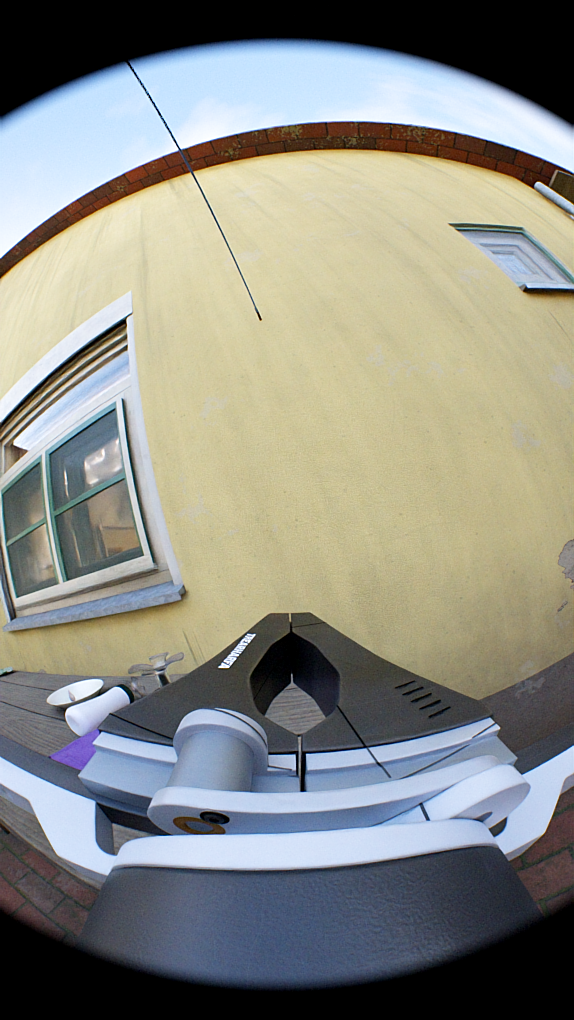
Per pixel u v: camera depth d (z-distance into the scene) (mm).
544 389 520
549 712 450
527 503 529
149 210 965
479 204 541
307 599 630
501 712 494
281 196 749
